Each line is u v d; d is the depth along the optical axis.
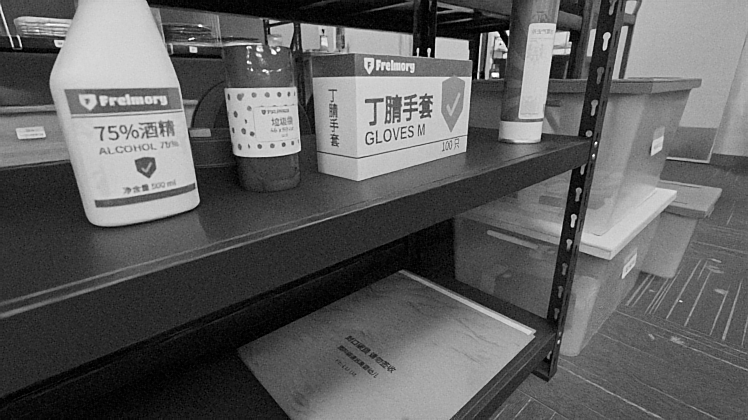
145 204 0.260
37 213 0.286
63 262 0.207
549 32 0.525
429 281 0.903
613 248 0.694
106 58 0.229
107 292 0.187
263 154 0.321
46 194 0.335
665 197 0.984
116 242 0.233
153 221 0.267
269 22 3.097
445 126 0.465
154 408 0.575
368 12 1.276
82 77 0.224
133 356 0.597
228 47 0.300
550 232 0.769
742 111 2.538
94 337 0.188
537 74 0.541
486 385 0.612
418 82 0.406
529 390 0.754
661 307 1.023
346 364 0.639
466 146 0.559
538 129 0.573
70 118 0.230
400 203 0.323
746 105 2.517
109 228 0.255
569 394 0.743
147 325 0.204
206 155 0.426
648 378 0.781
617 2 0.544
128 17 0.235
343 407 0.556
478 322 0.748
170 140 0.262
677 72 2.701
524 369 0.660
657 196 0.993
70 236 0.242
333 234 0.280
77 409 0.719
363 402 0.564
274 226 0.257
